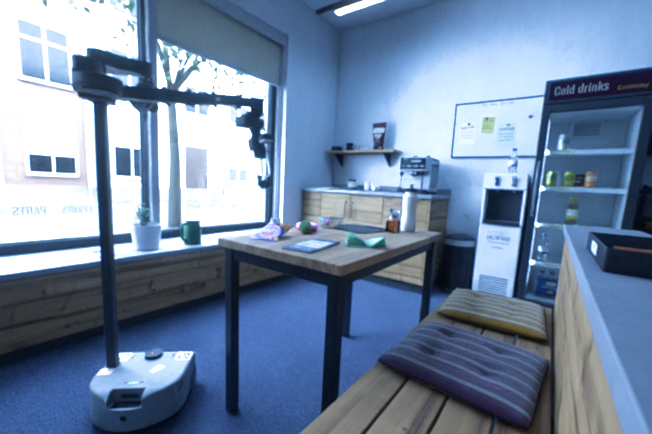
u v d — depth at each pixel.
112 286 1.237
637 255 0.477
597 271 0.504
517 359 0.862
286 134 3.241
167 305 2.119
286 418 1.264
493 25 2.816
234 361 1.251
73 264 1.655
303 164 3.515
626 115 2.192
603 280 0.450
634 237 0.691
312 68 3.436
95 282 1.756
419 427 0.663
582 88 2.030
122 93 1.058
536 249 2.692
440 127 3.165
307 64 3.363
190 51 2.382
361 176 3.755
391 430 0.651
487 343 0.945
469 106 2.976
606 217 2.406
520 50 2.712
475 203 3.031
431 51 3.153
